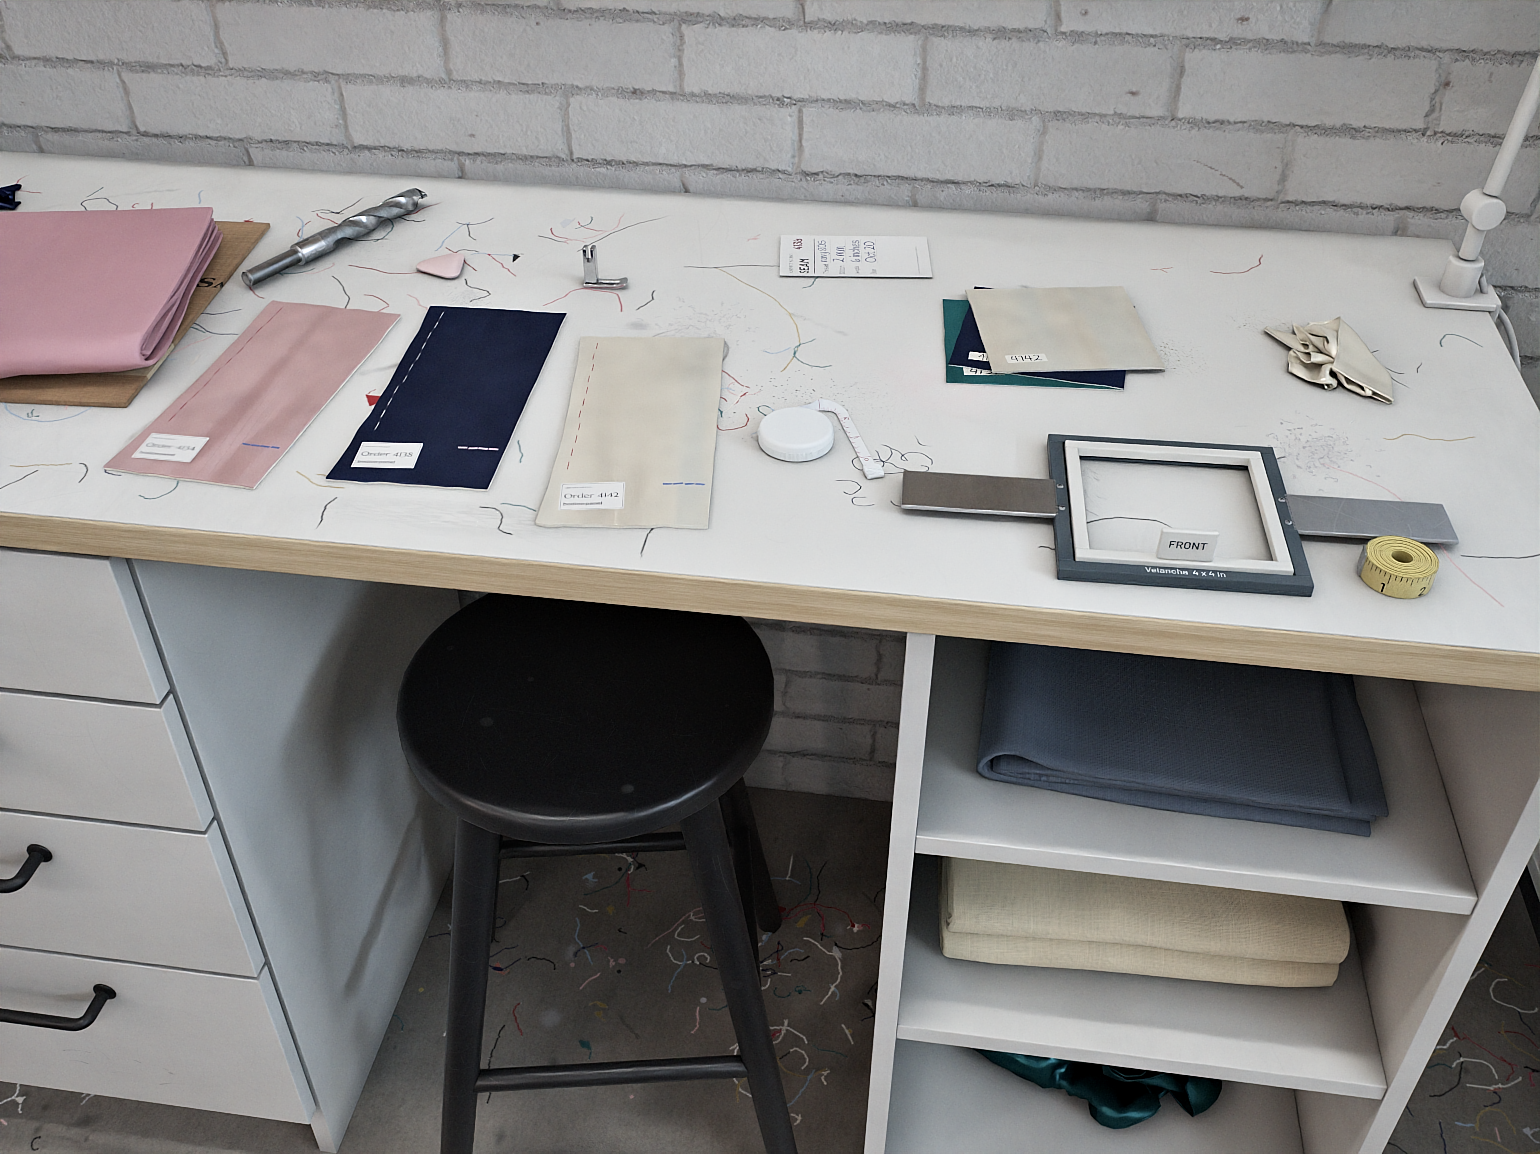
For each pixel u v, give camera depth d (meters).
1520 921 1.659
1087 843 1.024
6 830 1.147
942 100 1.251
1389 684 1.153
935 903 1.268
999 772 1.065
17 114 1.390
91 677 1.019
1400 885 0.994
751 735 1.138
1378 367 1.055
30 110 1.385
